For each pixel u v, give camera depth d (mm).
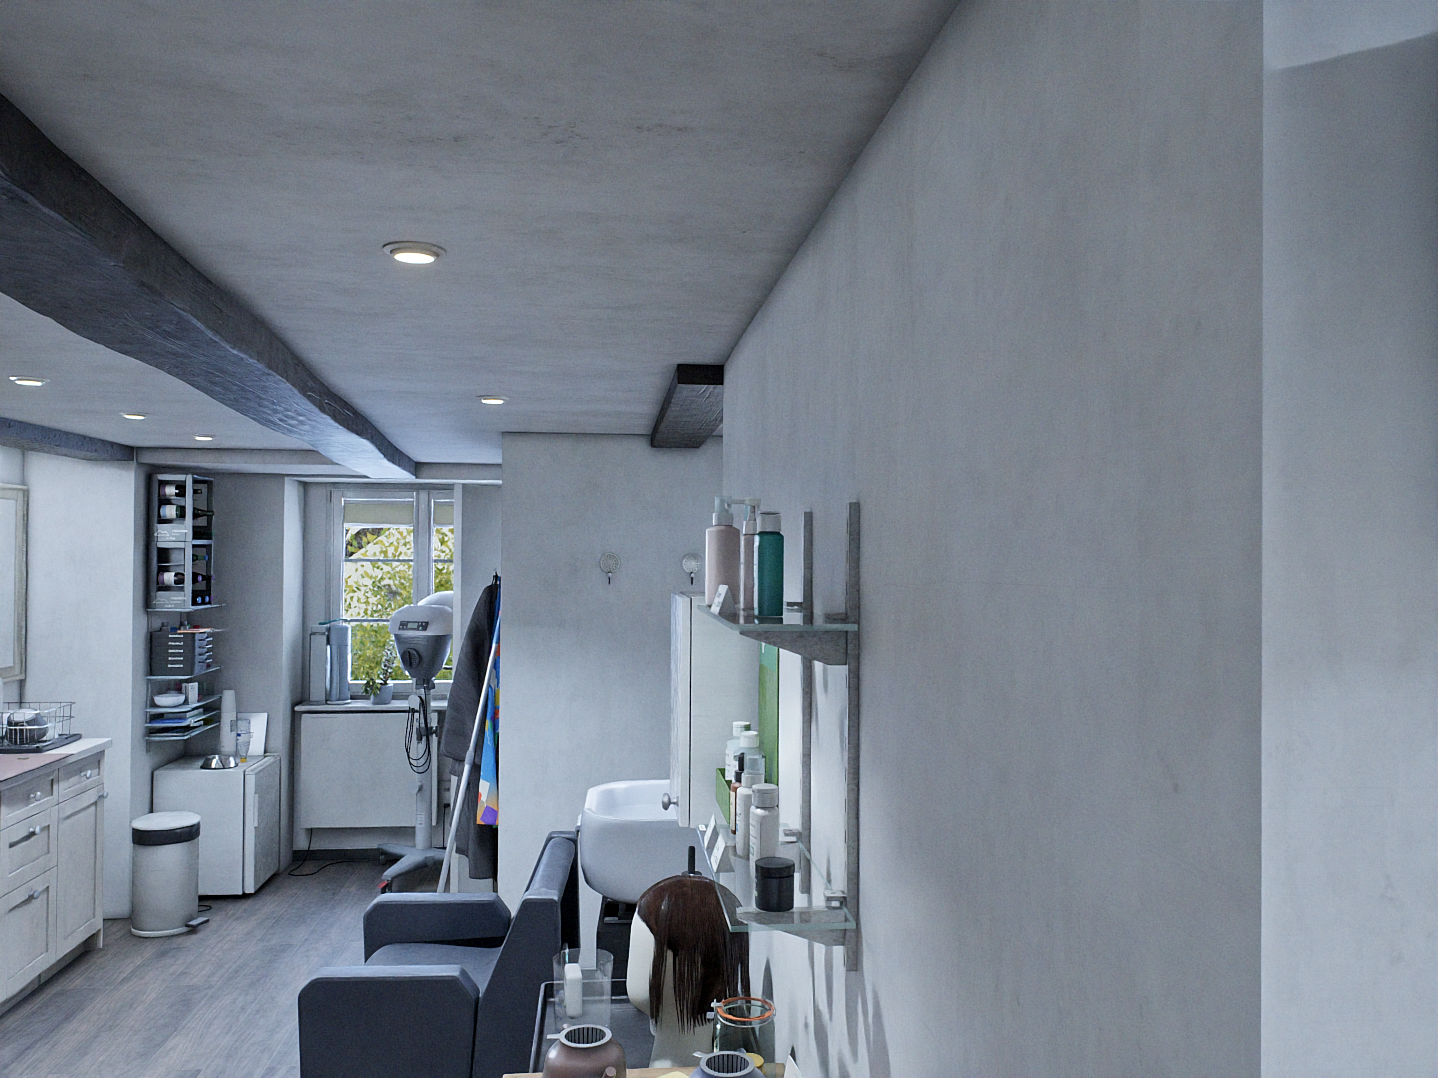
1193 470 577
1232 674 539
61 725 5206
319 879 5872
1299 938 516
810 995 1603
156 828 4977
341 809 6162
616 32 1026
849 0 964
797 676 1731
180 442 5013
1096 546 689
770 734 1974
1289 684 517
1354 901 519
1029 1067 789
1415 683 523
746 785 1515
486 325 2363
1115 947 659
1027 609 800
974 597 913
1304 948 516
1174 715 594
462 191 1483
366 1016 3000
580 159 1359
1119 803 656
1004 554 846
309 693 6216
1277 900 515
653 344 2565
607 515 4506
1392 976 521
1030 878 790
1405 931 521
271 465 5410
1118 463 661
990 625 875
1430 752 524
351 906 5431
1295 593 517
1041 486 776
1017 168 826
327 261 1849
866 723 1280
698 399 3100
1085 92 710
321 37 1041
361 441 4081
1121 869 652
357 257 1822
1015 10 833
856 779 1319
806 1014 1632
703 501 4547
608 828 3178
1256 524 521
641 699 4512
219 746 5950
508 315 2261
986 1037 876
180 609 5382
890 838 1170
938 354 1017
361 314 2262
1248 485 528
